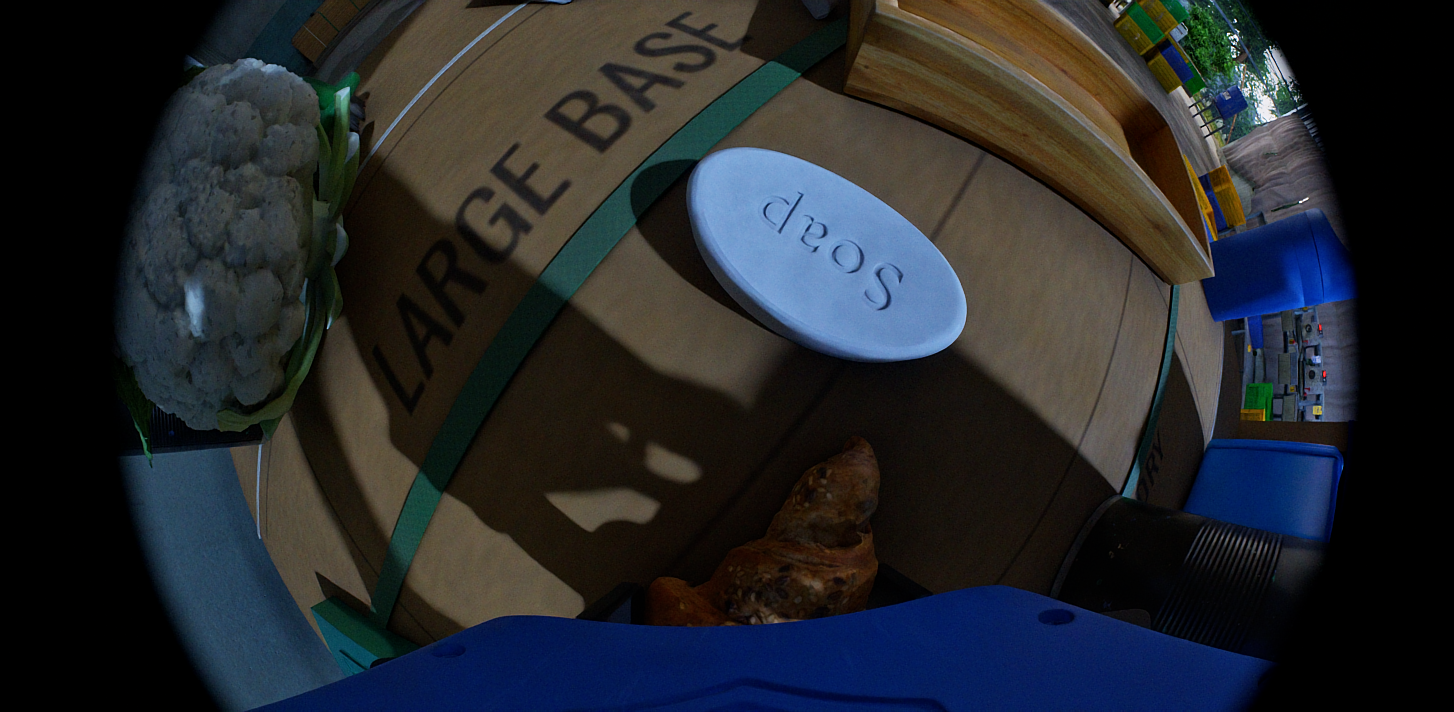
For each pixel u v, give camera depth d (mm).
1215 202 1037
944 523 119
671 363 120
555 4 131
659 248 122
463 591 110
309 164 59
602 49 128
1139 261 133
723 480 118
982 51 78
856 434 120
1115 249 132
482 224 121
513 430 116
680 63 128
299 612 106
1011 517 120
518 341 116
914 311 93
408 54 128
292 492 105
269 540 96
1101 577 88
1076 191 119
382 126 123
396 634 102
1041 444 122
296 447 108
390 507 111
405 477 112
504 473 115
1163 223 91
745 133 126
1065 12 1228
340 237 84
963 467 120
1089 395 125
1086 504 121
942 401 122
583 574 113
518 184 122
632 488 116
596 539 115
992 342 124
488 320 118
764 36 131
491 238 120
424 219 120
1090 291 129
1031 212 130
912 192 127
